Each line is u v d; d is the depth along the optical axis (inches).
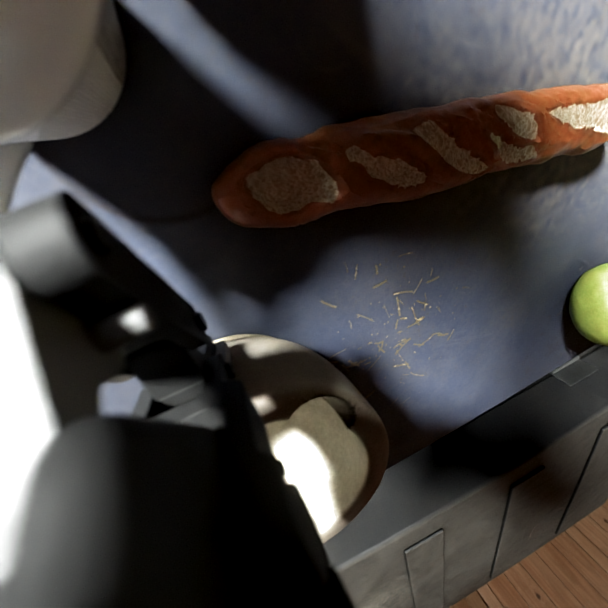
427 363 9.82
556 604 55.70
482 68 6.32
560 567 59.67
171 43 4.59
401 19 5.45
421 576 20.51
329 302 7.59
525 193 8.16
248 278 6.64
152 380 3.13
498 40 6.17
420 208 7.29
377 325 8.42
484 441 19.95
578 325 9.94
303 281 7.11
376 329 8.47
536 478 19.64
